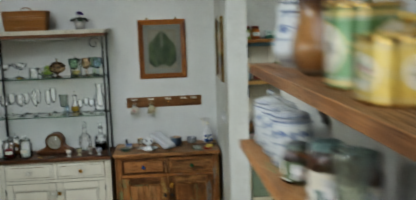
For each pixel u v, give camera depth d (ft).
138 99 15.842
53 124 15.848
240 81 12.865
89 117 15.886
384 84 2.362
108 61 15.686
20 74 15.580
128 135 16.037
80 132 15.933
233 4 12.592
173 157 14.774
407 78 2.302
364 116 2.235
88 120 15.897
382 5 2.848
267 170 4.818
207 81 15.954
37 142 15.895
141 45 15.623
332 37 3.008
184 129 16.119
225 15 12.655
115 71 15.740
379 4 2.842
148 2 15.516
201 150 14.790
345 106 2.471
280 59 4.654
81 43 15.563
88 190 14.980
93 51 15.617
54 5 15.362
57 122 15.847
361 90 2.489
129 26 15.579
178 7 15.590
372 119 2.151
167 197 14.914
